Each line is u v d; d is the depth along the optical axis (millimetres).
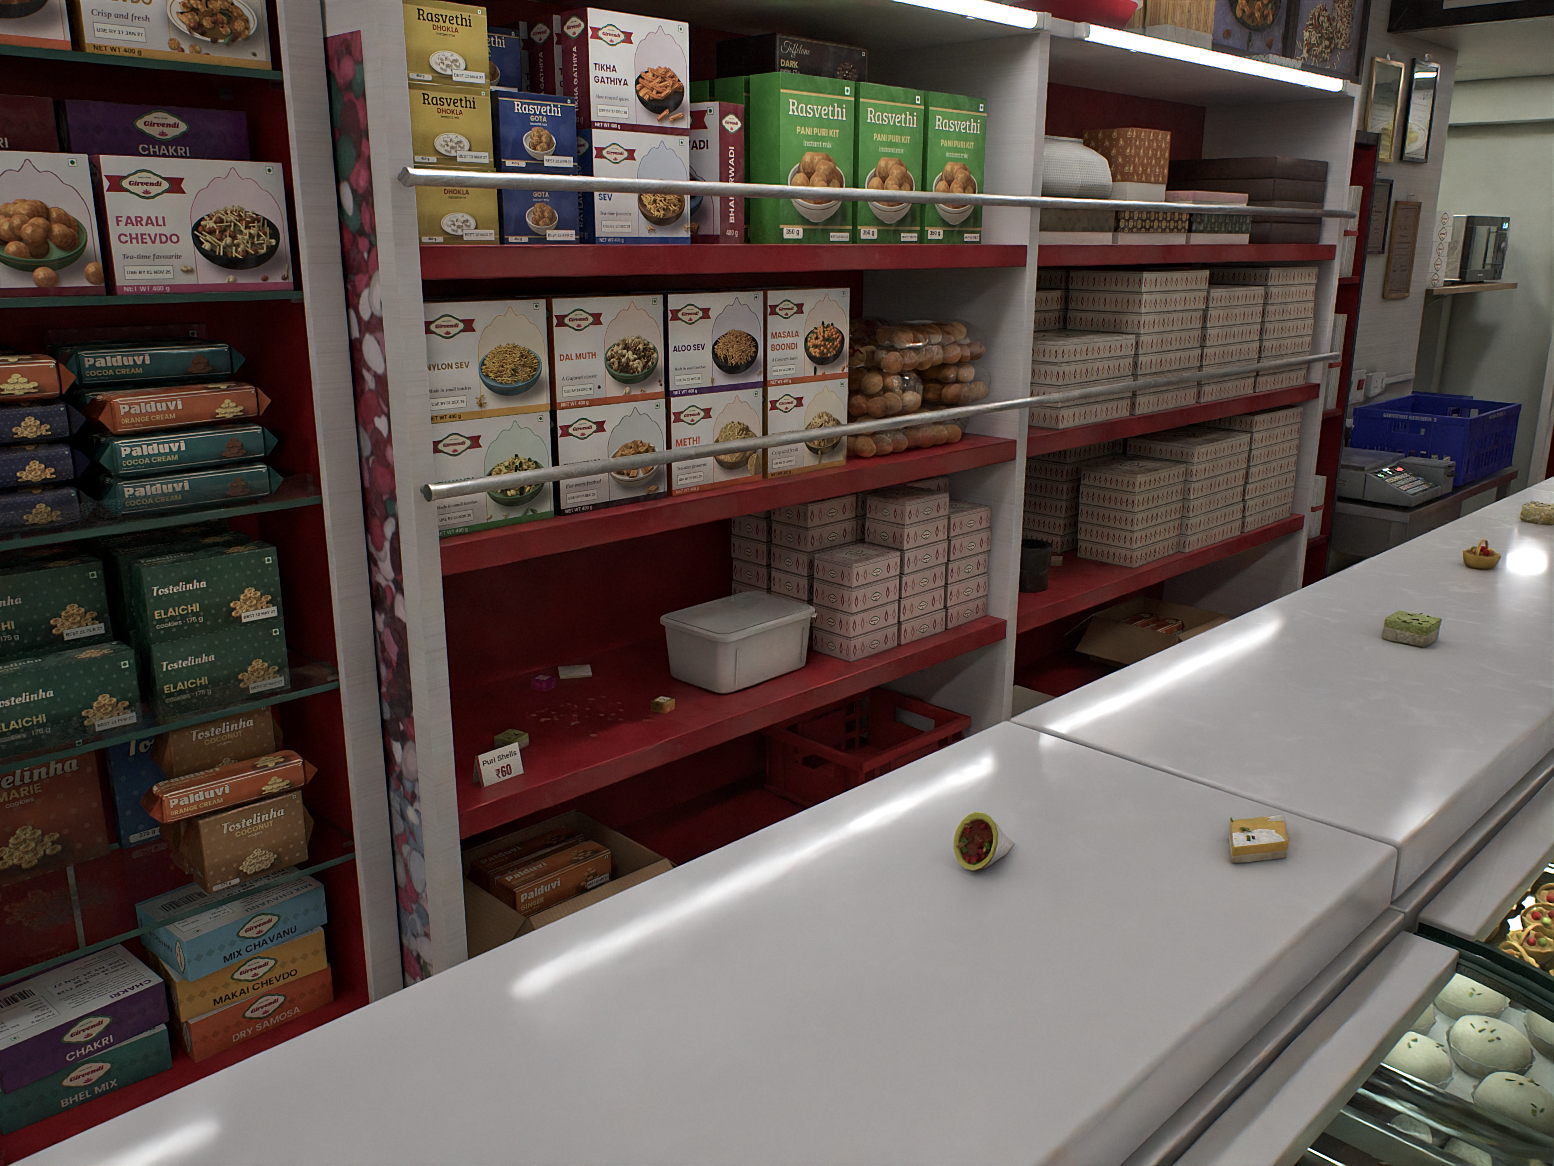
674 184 1684
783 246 1892
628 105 1691
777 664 2172
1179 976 598
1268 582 3611
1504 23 4151
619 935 630
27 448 1374
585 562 2249
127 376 1495
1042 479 3047
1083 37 2290
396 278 1462
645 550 2344
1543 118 5477
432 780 1631
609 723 1975
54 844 1664
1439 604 1210
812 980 593
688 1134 491
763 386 1983
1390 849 724
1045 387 2549
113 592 1573
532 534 1667
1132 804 779
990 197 2174
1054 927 640
